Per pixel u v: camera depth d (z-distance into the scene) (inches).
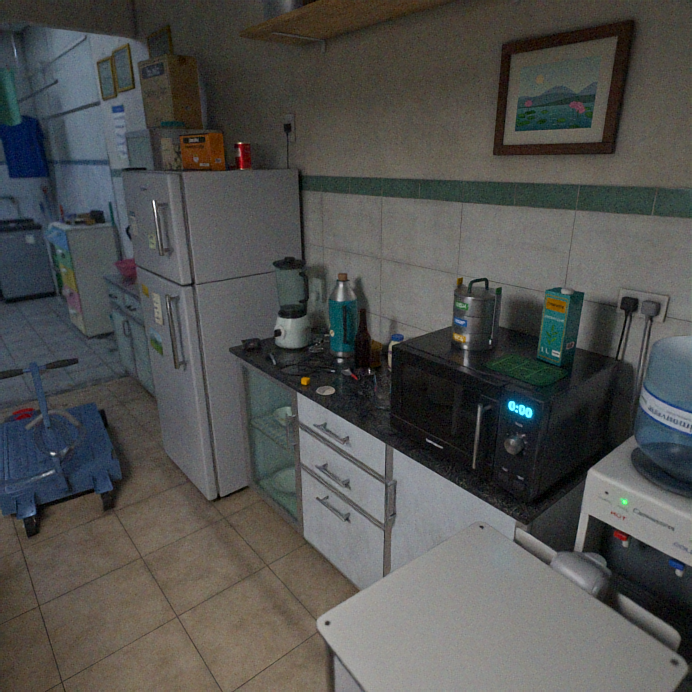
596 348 58.02
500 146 60.57
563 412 47.47
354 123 80.24
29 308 235.44
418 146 71.39
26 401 144.26
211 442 96.18
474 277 68.96
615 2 48.81
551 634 34.09
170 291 88.57
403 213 76.38
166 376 101.63
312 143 89.55
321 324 100.20
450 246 70.92
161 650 70.90
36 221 262.92
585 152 53.19
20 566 85.85
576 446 51.73
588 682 30.96
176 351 87.71
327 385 74.87
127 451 119.29
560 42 52.61
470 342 55.69
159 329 98.19
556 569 39.53
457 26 62.41
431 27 65.31
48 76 218.42
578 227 56.43
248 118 103.76
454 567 39.72
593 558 40.67
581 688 30.62
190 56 105.70
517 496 50.07
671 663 32.06
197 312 87.35
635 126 49.92
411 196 74.37
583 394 49.36
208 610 77.09
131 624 74.91
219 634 73.18
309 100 87.49
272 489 98.48
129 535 92.64
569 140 54.56
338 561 78.93
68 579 83.07
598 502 46.09
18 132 232.69
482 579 38.57
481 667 31.94
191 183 80.38
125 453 118.49
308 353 87.17
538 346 53.49
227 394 95.09
